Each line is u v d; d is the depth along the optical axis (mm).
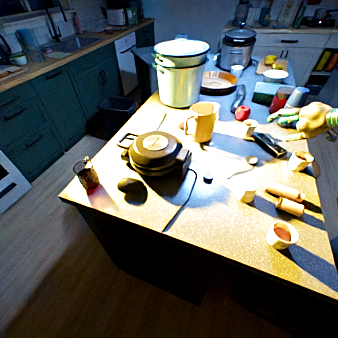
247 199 649
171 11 3218
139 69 2206
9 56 1970
